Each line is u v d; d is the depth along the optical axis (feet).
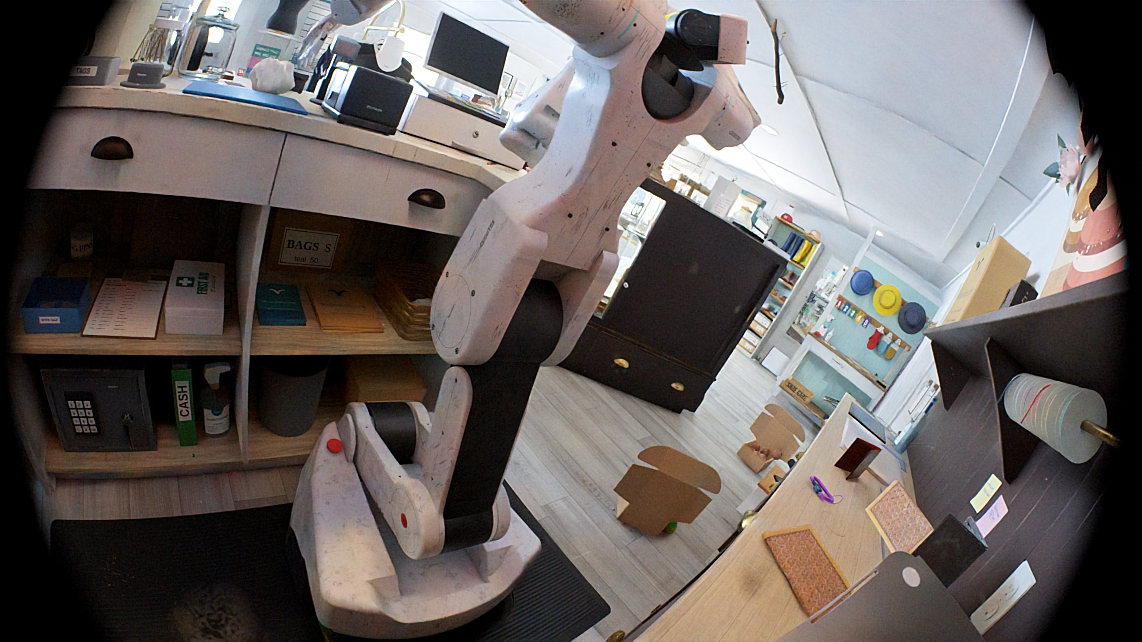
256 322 3.091
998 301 2.893
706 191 8.140
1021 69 1.772
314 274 4.235
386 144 2.563
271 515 3.239
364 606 2.059
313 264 4.181
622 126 1.570
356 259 4.984
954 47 2.472
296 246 3.921
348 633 2.156
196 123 1.634
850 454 2.713
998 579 1.009
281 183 2.257
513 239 1.692
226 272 3.391
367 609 2.062
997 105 2.639
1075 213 1.637
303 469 3.375
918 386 6.649
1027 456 1.397
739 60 1.435
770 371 17.811
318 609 2.086
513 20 11.130
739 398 12.579
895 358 11.867
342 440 3.060
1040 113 2.010
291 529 2.836
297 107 2.146
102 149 1.185
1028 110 2.140
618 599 4.375
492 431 2.241
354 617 2.066
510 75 17.583
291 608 2.601
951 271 9.909
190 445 2.931
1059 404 0.810
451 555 2.968
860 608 0.759
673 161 21.855
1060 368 0.933
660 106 1.614
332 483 2.706
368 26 7.270
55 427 1.798
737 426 10.558
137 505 2.303
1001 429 1.553
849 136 7.064
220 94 1.657
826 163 9.632
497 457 2.353
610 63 1.381
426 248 5.297
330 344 3.407
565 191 1.709
